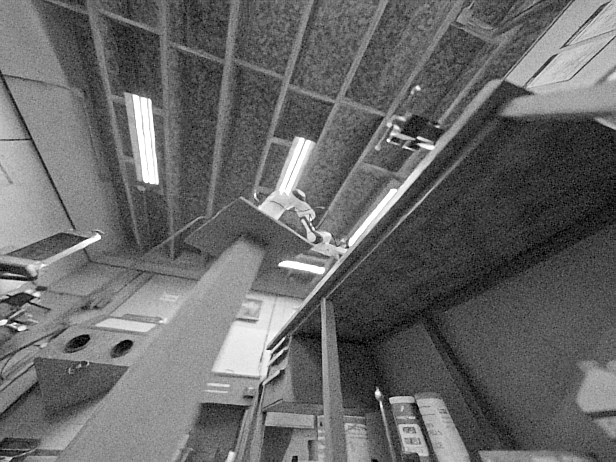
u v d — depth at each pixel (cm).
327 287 96.4
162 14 167.5
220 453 178.4
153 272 351.2
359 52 180.3
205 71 221.8
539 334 70.5
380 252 72.8
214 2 187.4
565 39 105.1
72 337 201.2
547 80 104.6
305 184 312.1
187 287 349.6
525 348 72.4
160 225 377.3
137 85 230.0
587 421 55.3
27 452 147.6
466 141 50.5
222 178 300.6
